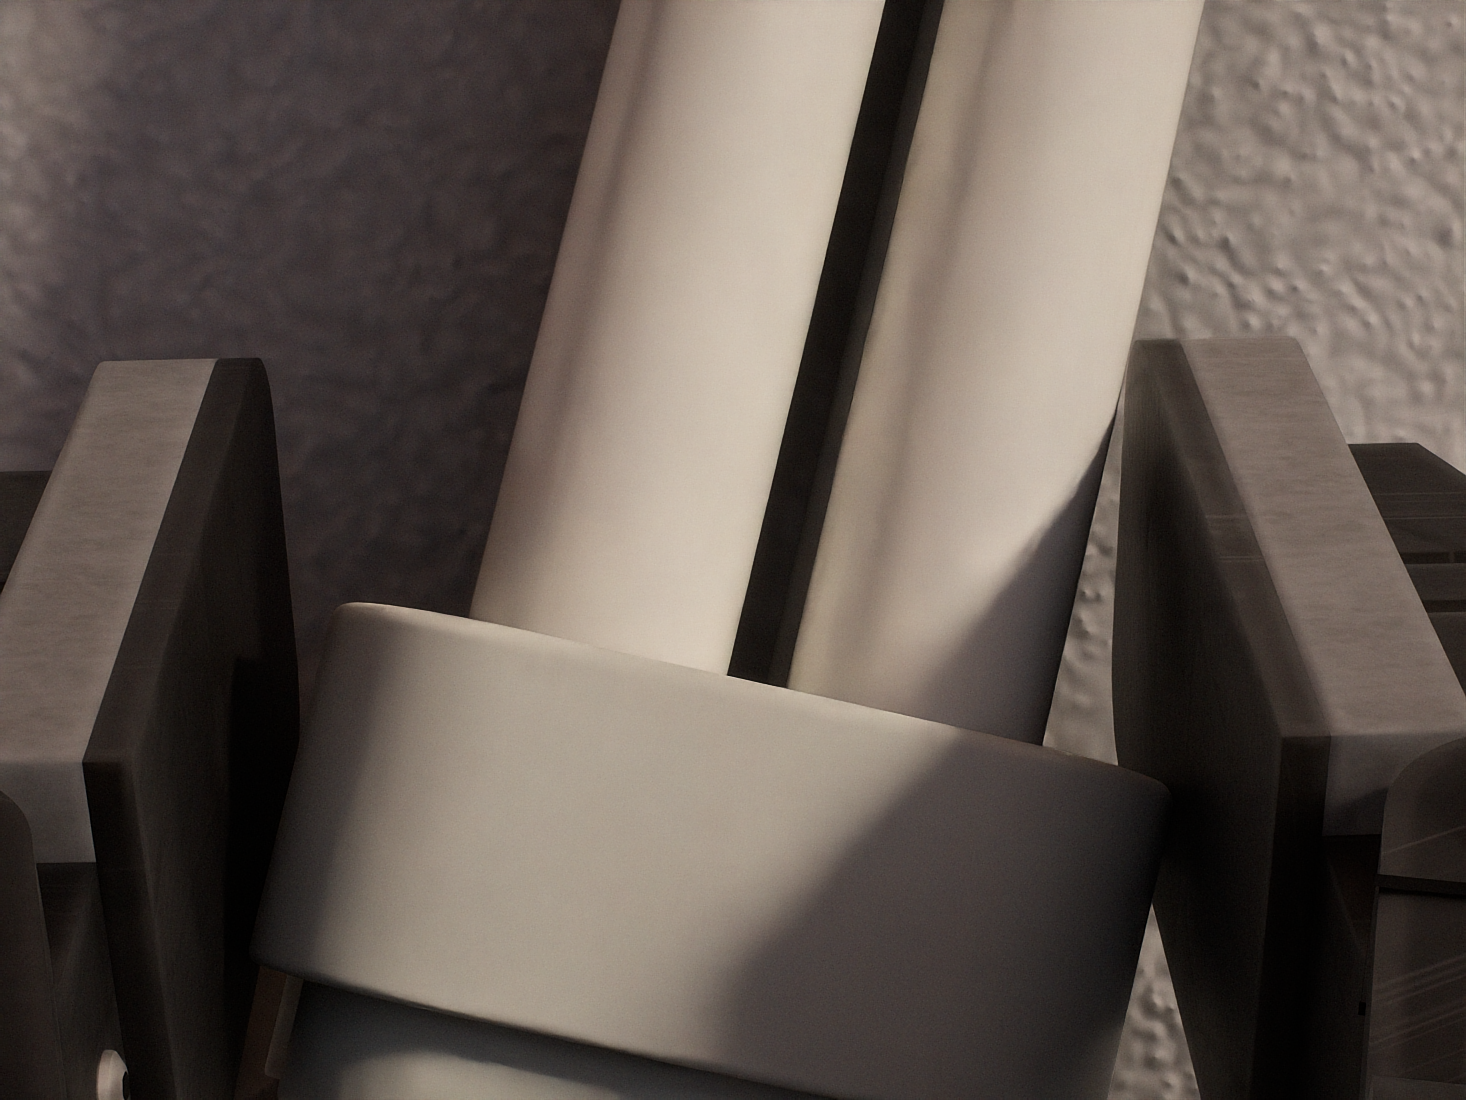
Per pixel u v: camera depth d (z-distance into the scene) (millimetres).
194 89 148
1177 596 120
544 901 112
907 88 140
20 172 148
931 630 119
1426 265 149
